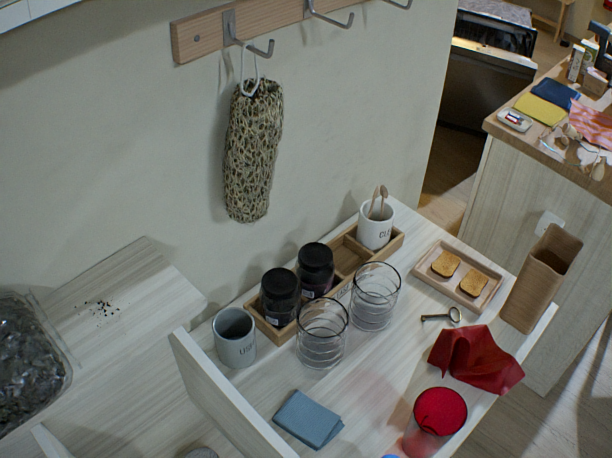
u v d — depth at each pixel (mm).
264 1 568
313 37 693
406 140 1078
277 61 667
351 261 960
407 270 959
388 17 797
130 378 744
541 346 1611
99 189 555
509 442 1584
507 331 856
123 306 562
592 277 1332
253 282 915
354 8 722
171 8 499
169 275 601
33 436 624
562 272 852
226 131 667
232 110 594
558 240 827
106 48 467
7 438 425
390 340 843
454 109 2729
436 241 997
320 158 869
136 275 597
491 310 891
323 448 696
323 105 796
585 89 1611
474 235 1624
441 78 1054
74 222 549
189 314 570
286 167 810
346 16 719
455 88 2565
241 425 716
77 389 481
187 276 763
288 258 964
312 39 693
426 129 1127
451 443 701
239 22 559
